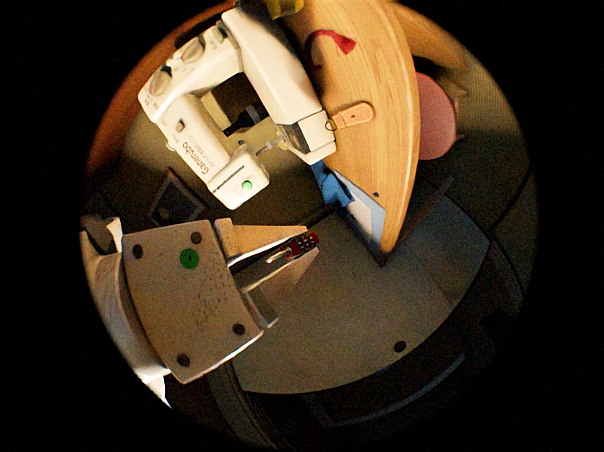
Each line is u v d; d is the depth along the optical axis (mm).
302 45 81
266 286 75
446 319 234
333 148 245
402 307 384
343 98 134
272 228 108
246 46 60
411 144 98
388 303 423
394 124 99
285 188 676
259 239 91
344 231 720
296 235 132
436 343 553
